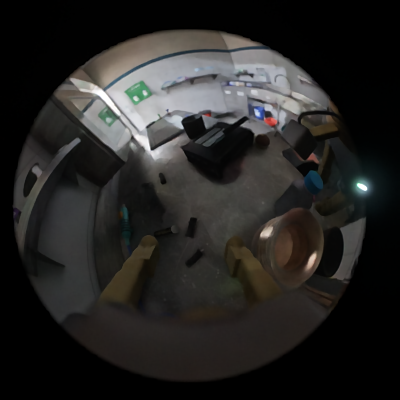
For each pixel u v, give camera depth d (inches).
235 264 2.73
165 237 9.02
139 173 14.99
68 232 4.83
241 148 9.27
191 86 42.14
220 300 5.31
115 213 12.72
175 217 9.43
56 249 2.72
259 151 8.75
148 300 6.91
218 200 8.54
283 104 19.42
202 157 8.51
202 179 9.95
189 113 19.96
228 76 33.56
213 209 8.41
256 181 7.82
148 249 3.36
